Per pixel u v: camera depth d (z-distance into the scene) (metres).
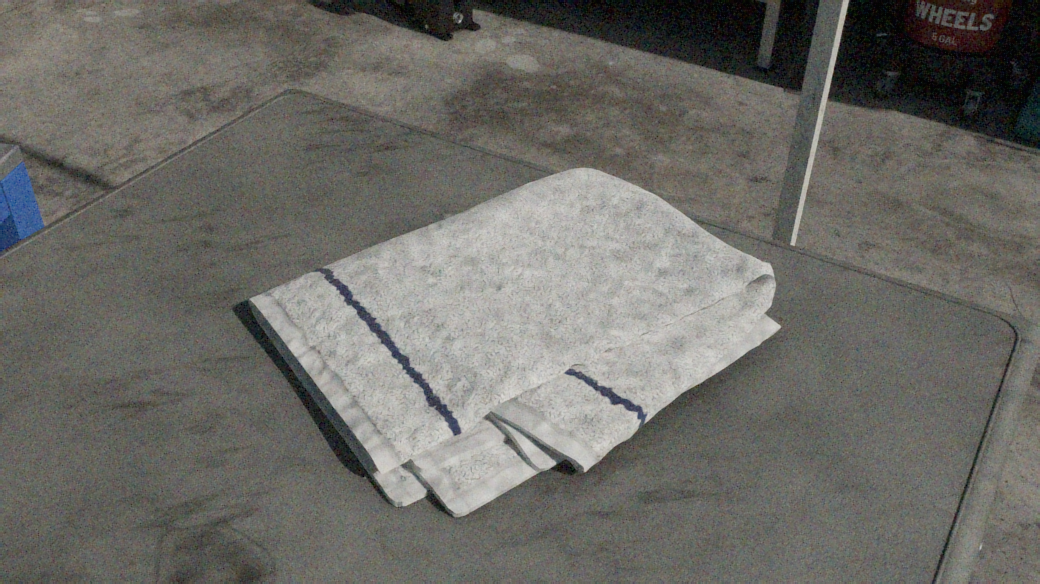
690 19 2.912
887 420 0.568
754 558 0.492
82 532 0.499
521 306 0.591
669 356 0.570
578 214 0.663
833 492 0.526
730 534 0.504
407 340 0.574
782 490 0.527
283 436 0.552
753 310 0.604
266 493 0.520
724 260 0.615
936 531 0.507
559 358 0.555
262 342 0.614
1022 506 1.501
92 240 0.696
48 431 0.553
